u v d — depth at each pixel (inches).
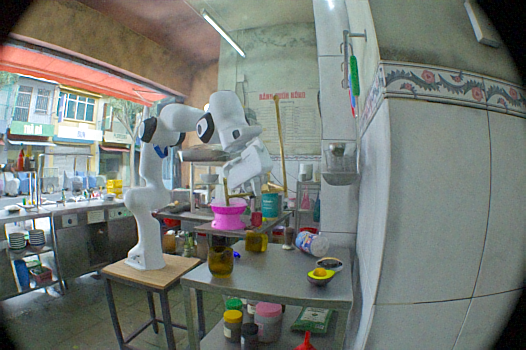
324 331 33.85
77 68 115.91
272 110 131.17
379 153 20.49
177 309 71.00
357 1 22.41
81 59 95.73
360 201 38.95
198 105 186.97
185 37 139.94
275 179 132.74
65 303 59.83
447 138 15.09
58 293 64.52
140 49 130.42
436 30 14.34
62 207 73.55
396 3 15.24
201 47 156.49
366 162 31.18
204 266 33.24
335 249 41.02
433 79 14.96
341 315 23.31
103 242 91.26
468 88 13.88
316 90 123.34
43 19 62.89
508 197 13.07
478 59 13.17
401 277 16.66
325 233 43.83
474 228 14.46
